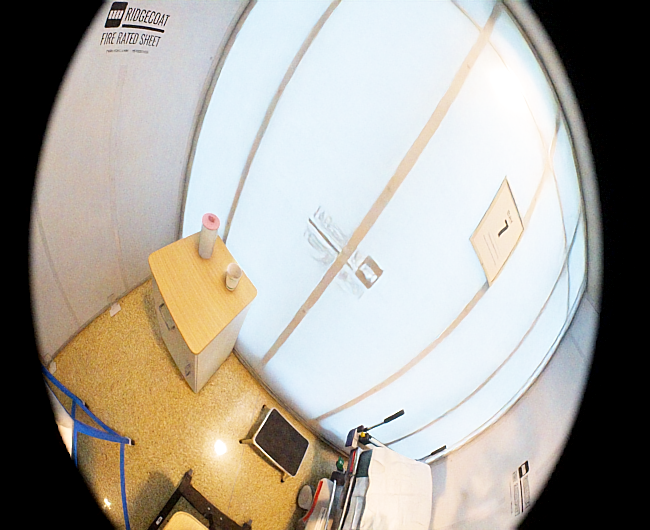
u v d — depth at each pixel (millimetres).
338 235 696
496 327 499
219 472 640
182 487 379
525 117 198
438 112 421
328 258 740
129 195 559
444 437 787
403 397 805
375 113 516
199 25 373
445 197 501
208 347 625
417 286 630
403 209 577
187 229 1097
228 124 731
